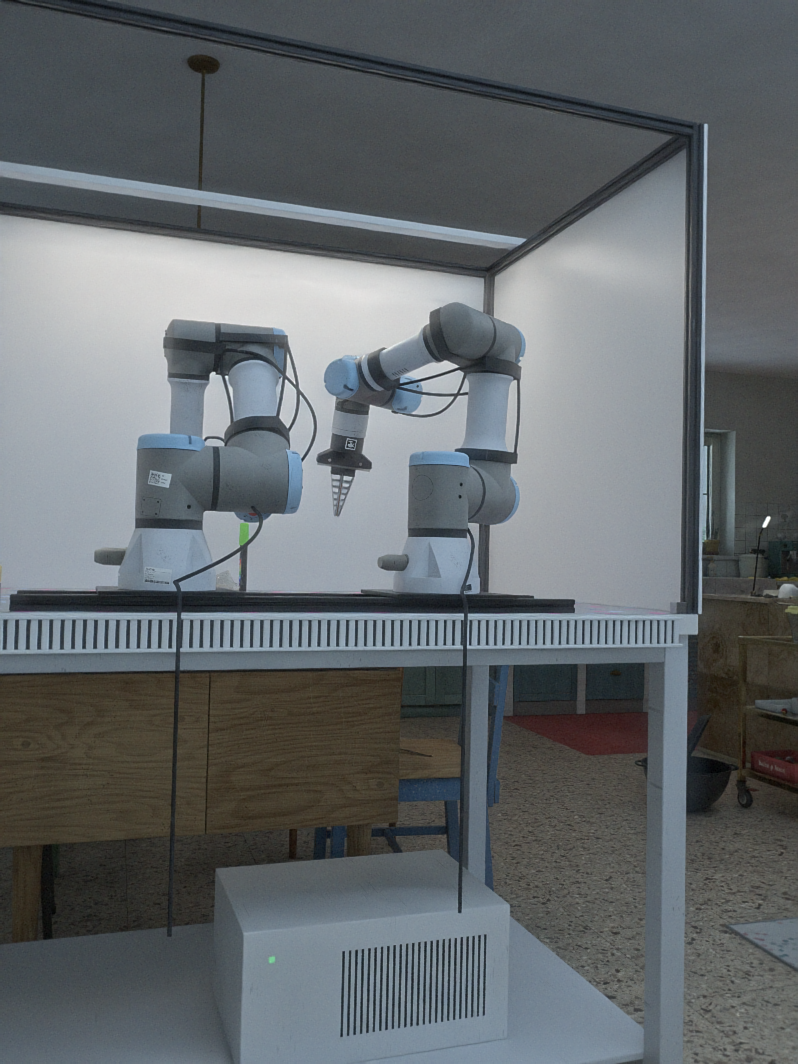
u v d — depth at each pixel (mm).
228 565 2003
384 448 2124
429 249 4557
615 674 6235
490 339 1418
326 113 3190
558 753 4876
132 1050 1418
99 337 1927
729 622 4822
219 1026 1497
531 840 3332
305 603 1252
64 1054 1402
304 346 2068
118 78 2987
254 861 3033
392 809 2222
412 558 1352
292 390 2057
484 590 2180
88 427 1916
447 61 2841
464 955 1457
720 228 4187
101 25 2690
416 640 1255
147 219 4236
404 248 4551
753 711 3809
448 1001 1446
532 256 2018
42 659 1138
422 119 3218
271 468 1266
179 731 2082
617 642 1356
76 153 3554
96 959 1734
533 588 1964
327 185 3805
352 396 1511
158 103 3146
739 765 3877
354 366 1493
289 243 2043
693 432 1443
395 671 2233
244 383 1357
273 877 1586
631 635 1364
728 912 2678
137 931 1867
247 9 2595
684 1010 2080
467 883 1578
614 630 1358
